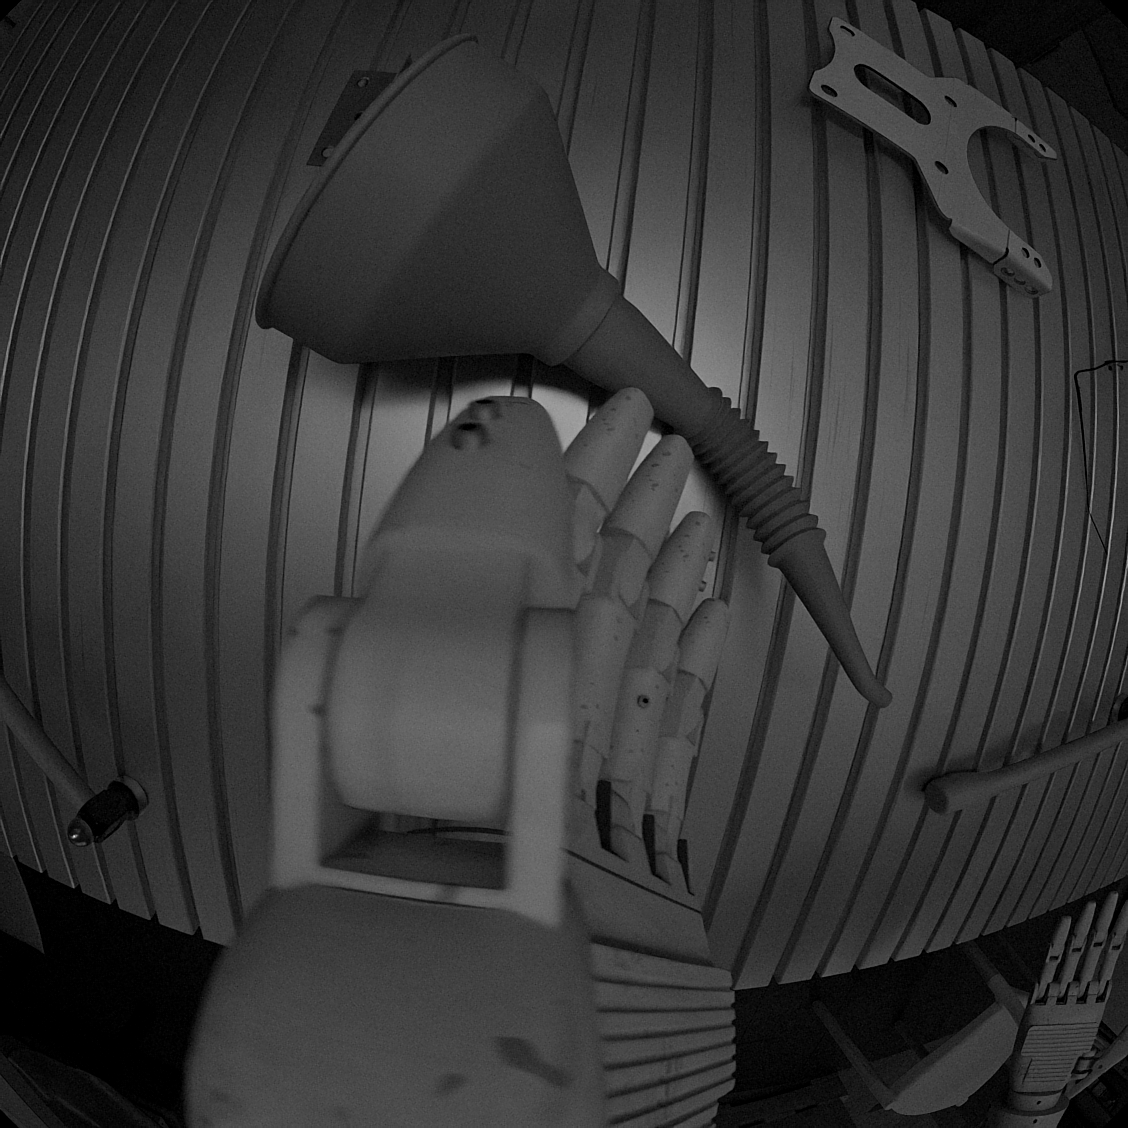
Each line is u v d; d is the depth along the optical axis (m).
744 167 0.285
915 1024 1.332
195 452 0.282
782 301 0.298
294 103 0.257
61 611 0.286
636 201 0.284
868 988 1.261
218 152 0.257
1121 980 1.203
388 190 0.148
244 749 0.306
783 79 0.277
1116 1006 1.149
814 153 0.298
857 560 0.322
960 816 0.358
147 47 0.232
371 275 0.165
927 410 0.313
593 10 0.262
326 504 0.293
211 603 0.302
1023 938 1.334
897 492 0.318
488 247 0.176
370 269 0.164
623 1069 0.055
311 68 0.254
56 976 1.066
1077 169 0.299
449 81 0.142
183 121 0.249
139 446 0.278
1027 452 0.323
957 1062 0.817
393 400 0.289
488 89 0.149
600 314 0.228
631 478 0.135
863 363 0.306
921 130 0.271
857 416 0.310
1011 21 0.446
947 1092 0.839
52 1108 0.589
